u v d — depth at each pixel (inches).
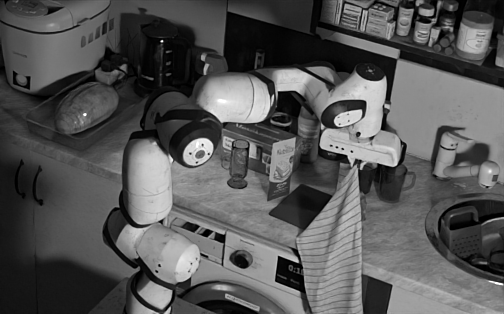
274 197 106.82
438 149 112.37
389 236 102.71
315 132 111.90
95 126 117.39
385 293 99.91
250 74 82.91
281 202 106.37
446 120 113.36
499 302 94.72
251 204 105.78
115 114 120.27
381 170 110.31
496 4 104.37
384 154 93.26
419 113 114.62
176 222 111.61
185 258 85.33
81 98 115.03
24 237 122.98
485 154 112.96
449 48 100.96
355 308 100.27
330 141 94.54
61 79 121.46
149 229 87.08
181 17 124.51
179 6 123.89
